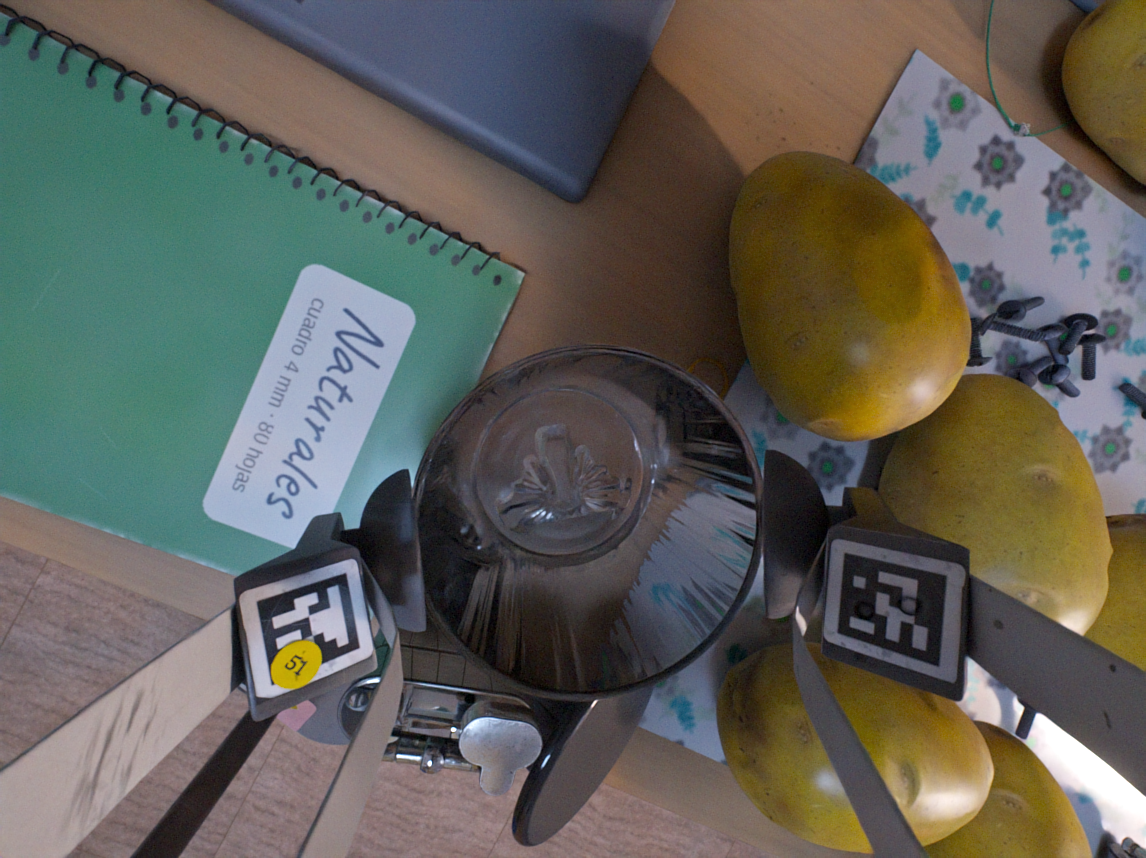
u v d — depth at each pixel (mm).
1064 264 223
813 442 215
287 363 177
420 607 104
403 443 185
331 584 85
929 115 208
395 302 180
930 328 143
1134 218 225
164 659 64
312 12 162
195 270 171
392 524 104
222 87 175
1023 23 211
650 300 202
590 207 195
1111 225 224
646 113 195
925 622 75
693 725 220
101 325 169
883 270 144
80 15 168
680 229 201
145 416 173
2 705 879
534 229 193
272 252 173
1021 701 236
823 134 204
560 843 1039
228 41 174
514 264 193
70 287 167
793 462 111
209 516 179
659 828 1066
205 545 180
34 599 870
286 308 175
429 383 184
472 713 141
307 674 81
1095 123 202
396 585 102
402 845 996
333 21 163
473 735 138
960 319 147
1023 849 182
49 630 877
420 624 108
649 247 200
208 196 169
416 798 991
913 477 186
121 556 185
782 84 200
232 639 77
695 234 202
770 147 202
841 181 153
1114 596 190
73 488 173
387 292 179
